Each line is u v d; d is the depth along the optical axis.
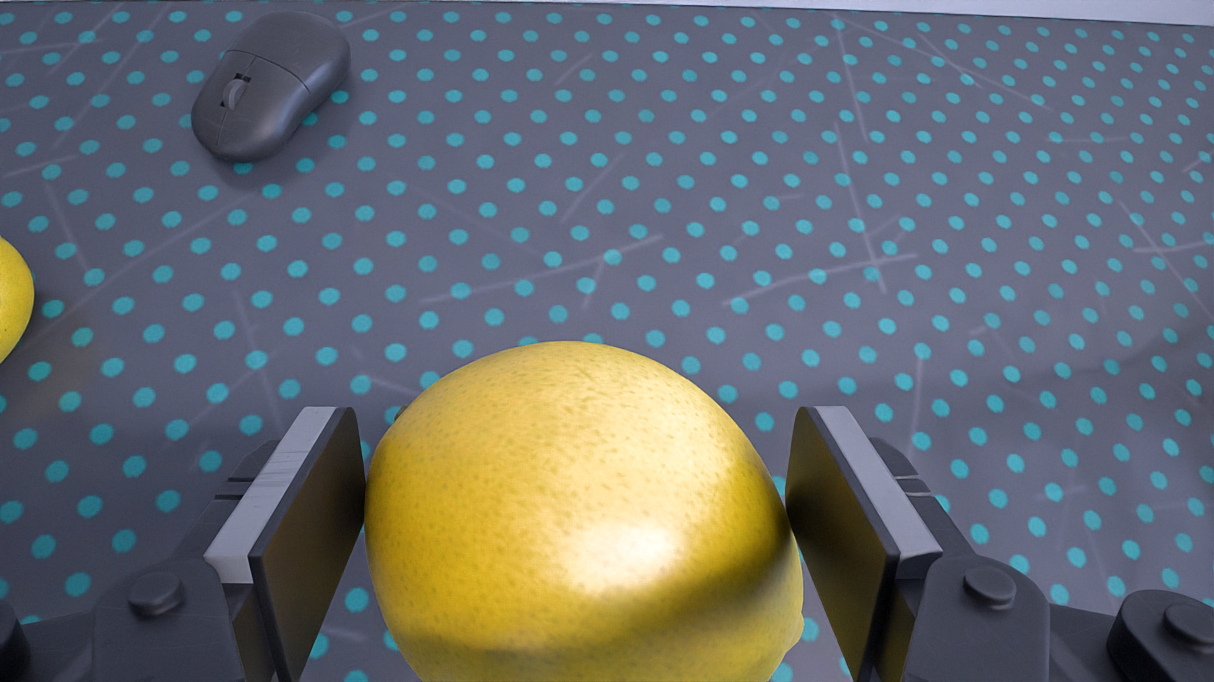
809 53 0.503
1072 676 0.071
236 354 0.363
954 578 0.077
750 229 0.433
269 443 0.109
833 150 0.468
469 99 0.449
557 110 0.454
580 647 0.095
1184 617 0.070
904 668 0.066
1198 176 0.501
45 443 0.333
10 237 0.374
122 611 0.071
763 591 0.106
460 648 0.099
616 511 0.098
